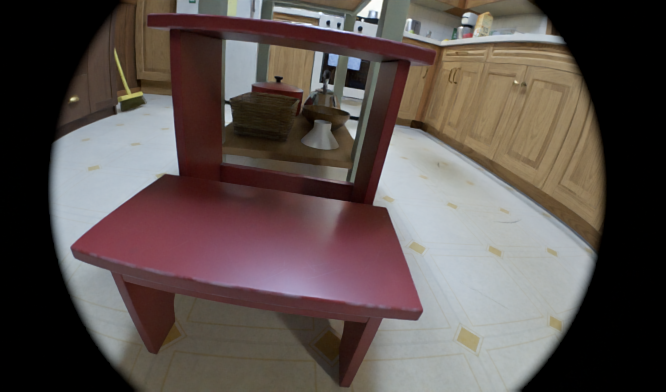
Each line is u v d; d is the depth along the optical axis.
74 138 1.072
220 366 0.366
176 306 0.445
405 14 0.524
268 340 0.423
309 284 0.249
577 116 0.968
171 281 0.231
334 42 0.298
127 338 0.363
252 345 0.410
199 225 0.302
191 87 0.372
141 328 0.321
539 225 1.021
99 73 1.264
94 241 0.239
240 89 2.222
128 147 1.072
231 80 2.178
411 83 2.425
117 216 0.285
